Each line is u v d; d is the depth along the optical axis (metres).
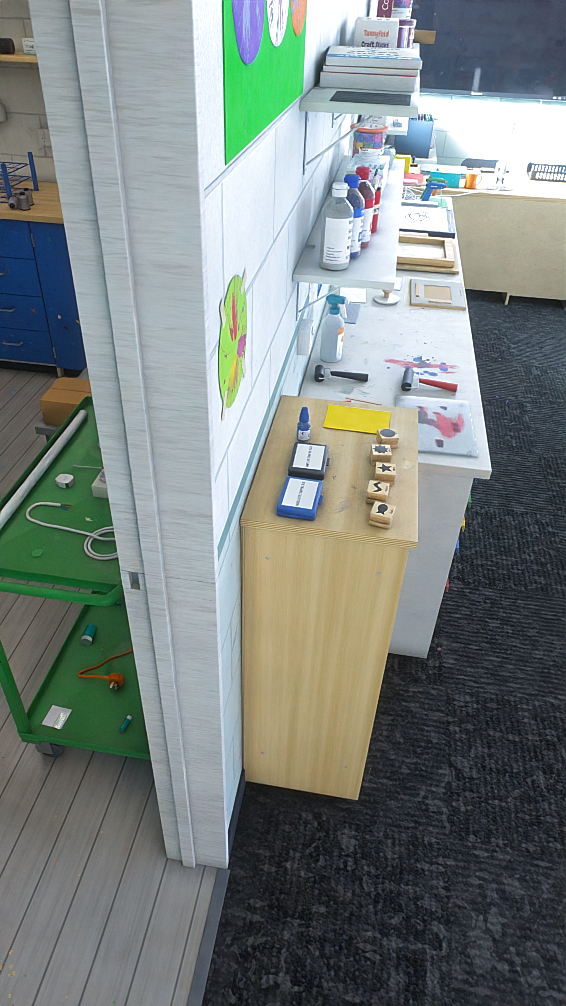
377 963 1.555
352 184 1.564
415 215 3.572
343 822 1.813
